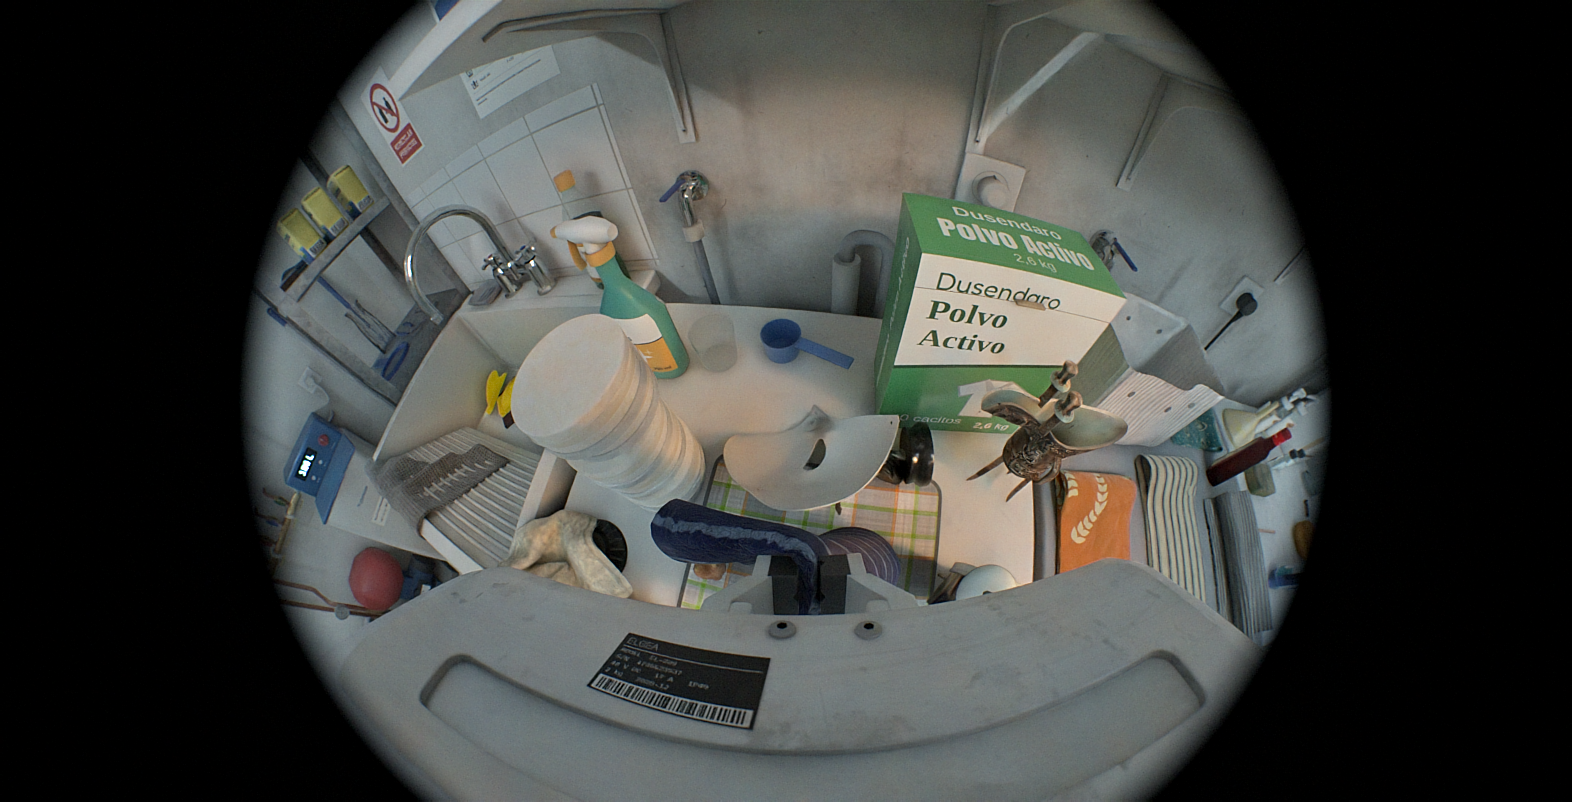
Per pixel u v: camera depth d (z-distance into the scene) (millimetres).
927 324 255
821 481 344
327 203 212
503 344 732
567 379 195
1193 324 330
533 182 407
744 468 371
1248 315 218
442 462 477
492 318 626
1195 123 116
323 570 436
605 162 384
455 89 219
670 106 309
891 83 252
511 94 256
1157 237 261
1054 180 282
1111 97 159
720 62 256
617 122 327
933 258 201
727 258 536
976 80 216
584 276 595
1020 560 306
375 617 603
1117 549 277
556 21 106
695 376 473
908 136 306
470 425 724
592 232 275
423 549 780
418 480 407
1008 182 306
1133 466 333
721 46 237
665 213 468
